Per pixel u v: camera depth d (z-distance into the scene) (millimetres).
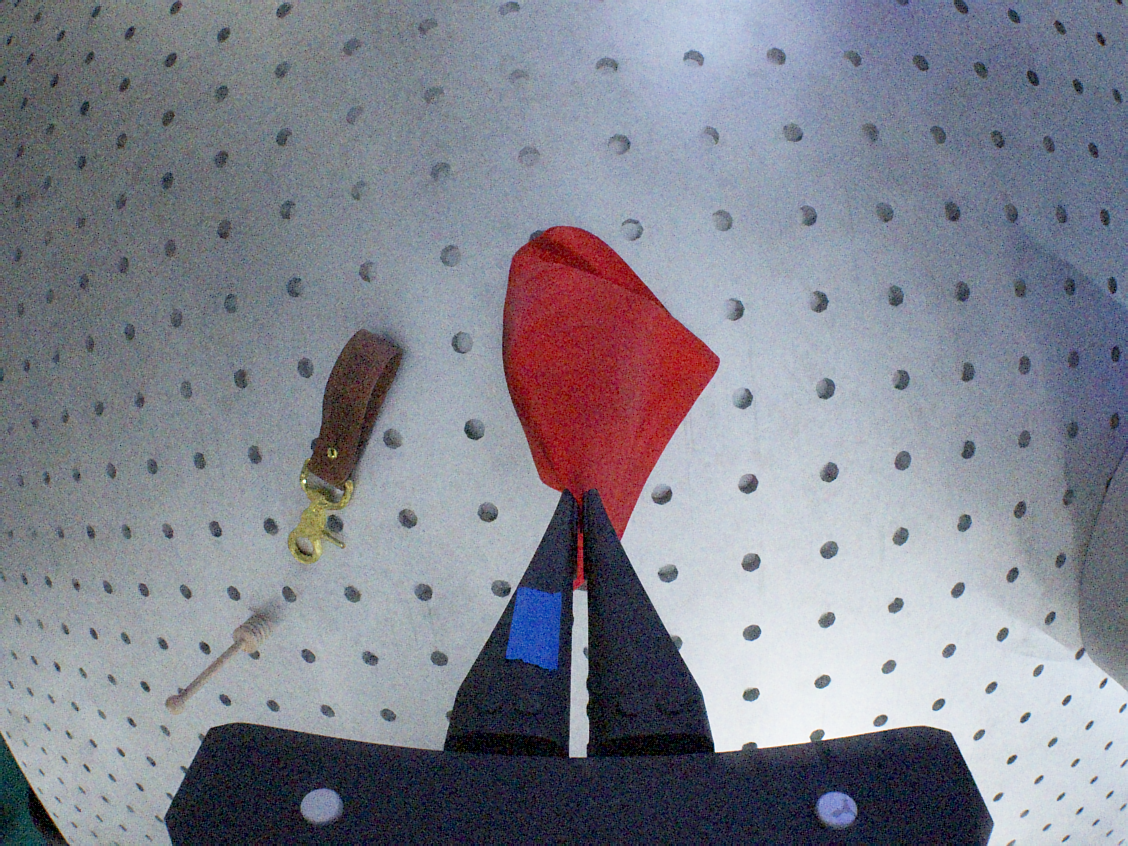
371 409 310
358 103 288
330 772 61
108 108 297
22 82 297
